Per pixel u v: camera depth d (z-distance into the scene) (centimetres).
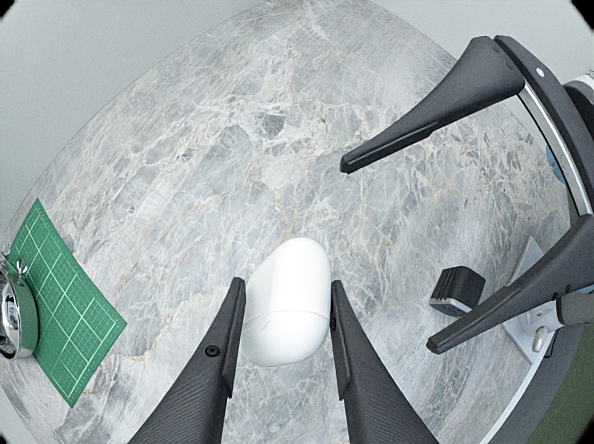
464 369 34.4
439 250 38.5
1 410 16.8
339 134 41.8
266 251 36.9
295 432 31.3
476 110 10.8
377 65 46.3
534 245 38.8
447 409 32.7
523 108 44.0
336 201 39.1
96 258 34.8
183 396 5.7
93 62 31.6
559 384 103.4
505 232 40.2
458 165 42.3
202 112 41.3
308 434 31.3
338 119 42.4
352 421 5.9
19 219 34.7
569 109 8.5
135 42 35.6
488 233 39.9
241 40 45.8
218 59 44.3
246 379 32.8
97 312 32.8
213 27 46.6
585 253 7.9
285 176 39.5
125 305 33.7
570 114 8.5
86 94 35.3
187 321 34.0
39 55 20.7
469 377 34.1
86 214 36.2
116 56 34.7
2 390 23.6
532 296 8.4
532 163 44.8
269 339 8.4
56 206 36.0
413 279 37.3
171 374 32.0
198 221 37.2
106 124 40.0
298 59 45.2
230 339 7.7
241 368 33.1
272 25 47.4
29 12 11.6
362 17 50.3
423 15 46.4
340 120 42.4
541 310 31.3
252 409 31.8
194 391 5.9
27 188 35.1
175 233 36.6
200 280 35.4
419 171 41.3
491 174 42.7
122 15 28.7
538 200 42.7
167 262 35.6
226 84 42.9
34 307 30.1
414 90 45.5
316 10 49.8
